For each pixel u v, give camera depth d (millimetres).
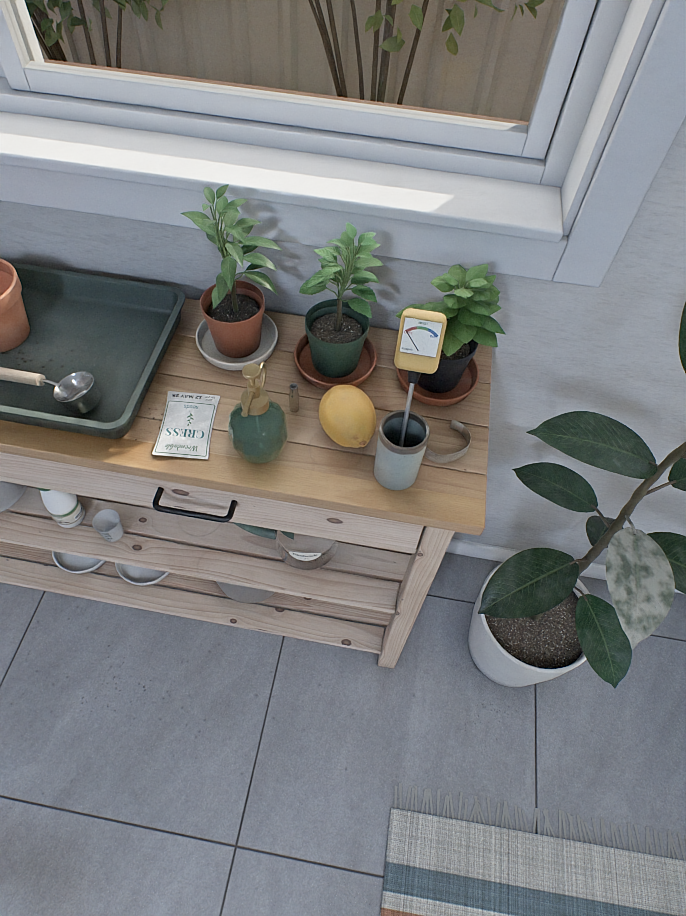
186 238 913
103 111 860
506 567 1020
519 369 1017
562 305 895
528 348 975
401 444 767
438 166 843
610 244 789
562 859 1205
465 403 892
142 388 823
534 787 1280
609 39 687
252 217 849
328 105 818
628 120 664
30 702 1331
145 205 863
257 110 835
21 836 1191
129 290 946
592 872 1195
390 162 850
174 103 846
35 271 949
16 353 903
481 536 1504
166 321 954
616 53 675
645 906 1167
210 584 1398
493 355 1001
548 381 1028
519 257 828
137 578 1393
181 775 1264
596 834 1234
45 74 844
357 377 904
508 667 1237
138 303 962
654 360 951
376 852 1203
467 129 808
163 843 1195
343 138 836
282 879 1171
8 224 950
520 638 1250
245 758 1287
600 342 940
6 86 877
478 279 755
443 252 843
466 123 807
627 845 1228
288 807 1240
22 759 1267
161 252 944
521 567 1015
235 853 1192
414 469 766
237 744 1302
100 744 1290
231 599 1484
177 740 1301
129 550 1157
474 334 765
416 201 800
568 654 1237
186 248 929
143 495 905
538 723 1353
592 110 738
